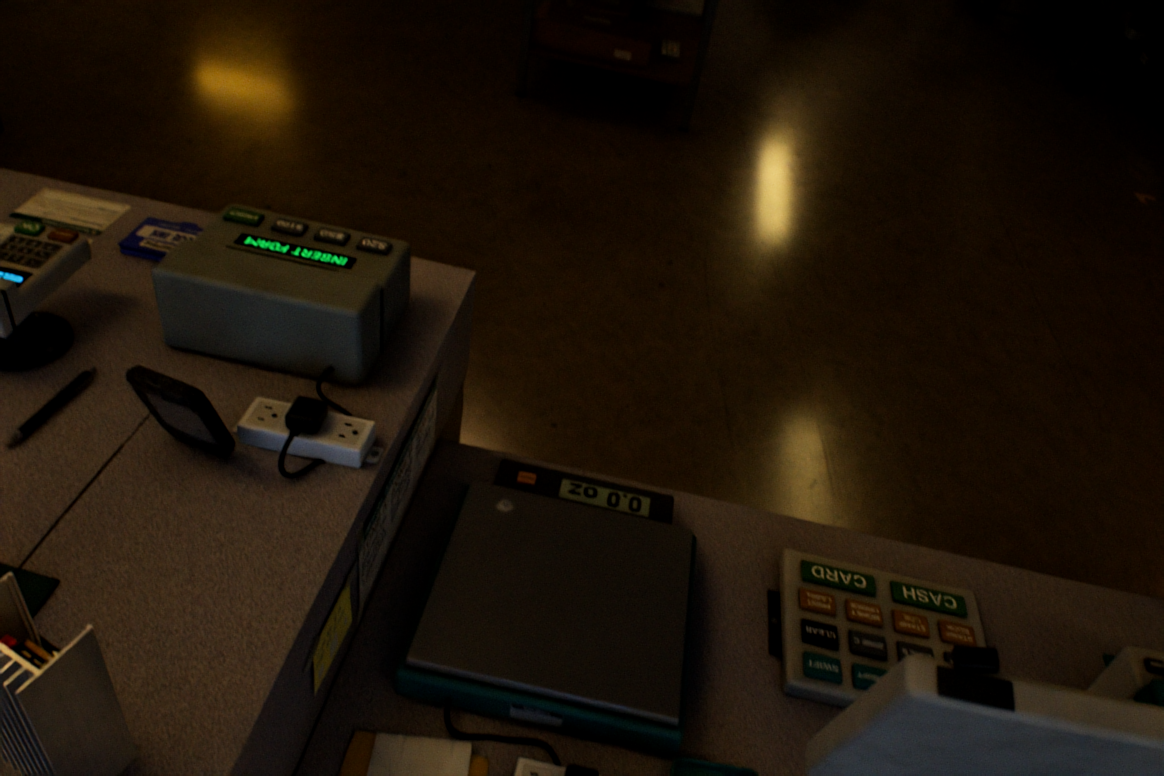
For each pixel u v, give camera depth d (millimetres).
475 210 3667
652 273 3510
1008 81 6110
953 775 755
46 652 611
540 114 4499
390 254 1161
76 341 1095
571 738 1014
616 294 3354
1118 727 638
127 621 821
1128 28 6894
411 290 1286
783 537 1301
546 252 3506
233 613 844
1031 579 1316
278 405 1022
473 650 1004
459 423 1506
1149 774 680
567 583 1094
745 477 2692
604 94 4830
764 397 3009
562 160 4147
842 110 5190
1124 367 3515
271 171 3641
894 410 3067
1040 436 3084
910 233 4117
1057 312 3764
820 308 3501
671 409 2883
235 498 949
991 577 1307
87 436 982
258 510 941
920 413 3077
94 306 1150
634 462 2665
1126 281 4089
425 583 1142
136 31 4503
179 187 3440
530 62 5011
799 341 3301
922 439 2969
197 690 781
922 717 665
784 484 2696
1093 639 1246
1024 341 3544
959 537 2643
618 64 4531
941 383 3234
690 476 2657
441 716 1010
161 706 765
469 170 3924
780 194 4227
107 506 915
